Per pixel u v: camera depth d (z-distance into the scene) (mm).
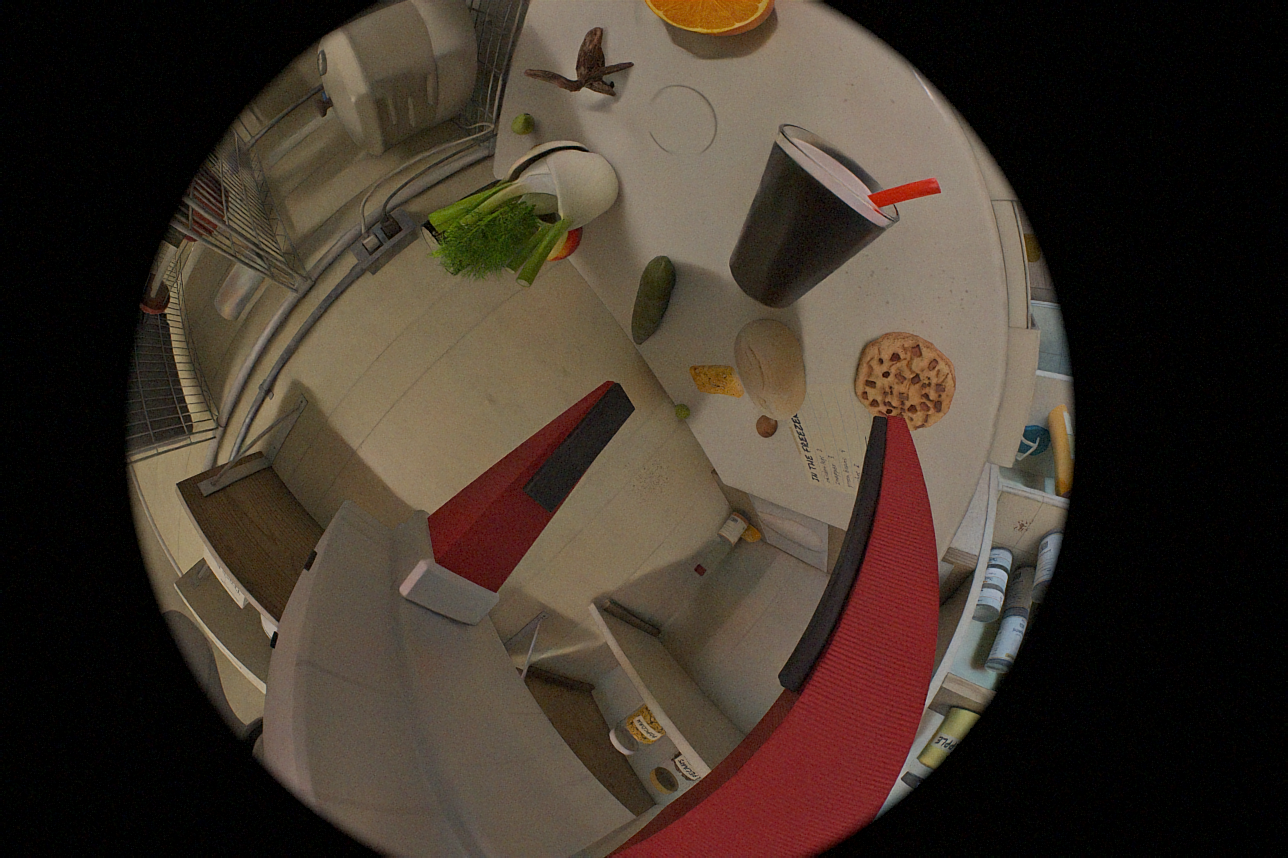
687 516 648
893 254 78
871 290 108
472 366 421
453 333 400
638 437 560
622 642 452
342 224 270
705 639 571
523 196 173
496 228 156
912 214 51
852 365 158
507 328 435
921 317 84
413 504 404
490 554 51
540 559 510
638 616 639
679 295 266
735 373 285
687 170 144
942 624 112
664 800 222
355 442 352
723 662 487
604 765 312
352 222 279
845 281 121
